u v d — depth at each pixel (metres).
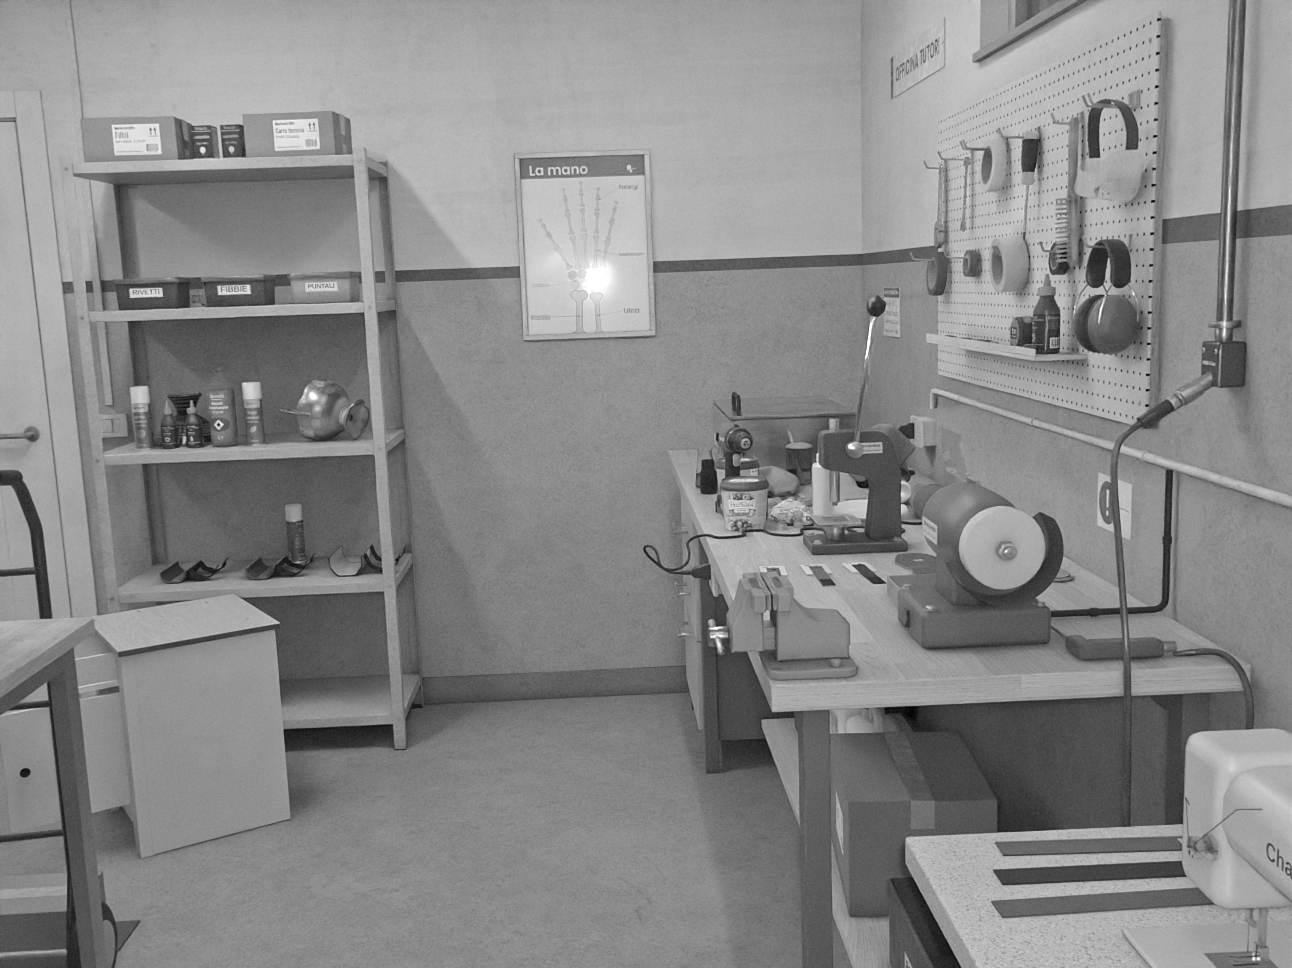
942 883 1.509
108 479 4.443
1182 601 2.071
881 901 2.633
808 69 4.311
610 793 3.743
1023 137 2.571
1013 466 2.887
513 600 4.565
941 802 2.592
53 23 4.201
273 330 4.383
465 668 4.598
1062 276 2.480
